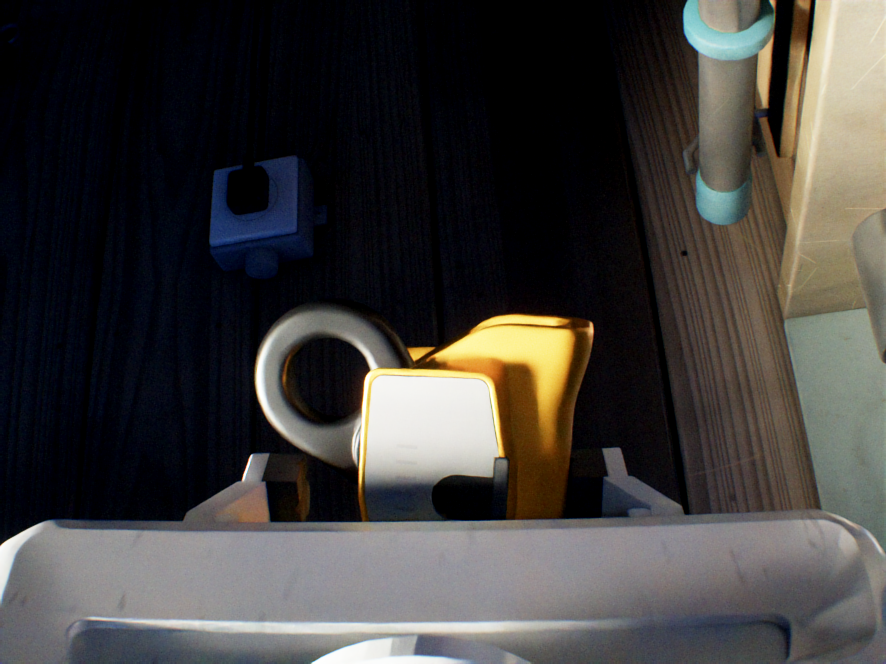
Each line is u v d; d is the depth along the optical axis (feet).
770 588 0.703
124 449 3.129
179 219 3.474
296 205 3.211
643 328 2.980
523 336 0.869
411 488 0.875
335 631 0.688
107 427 3.174
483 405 0.859
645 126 3.286
